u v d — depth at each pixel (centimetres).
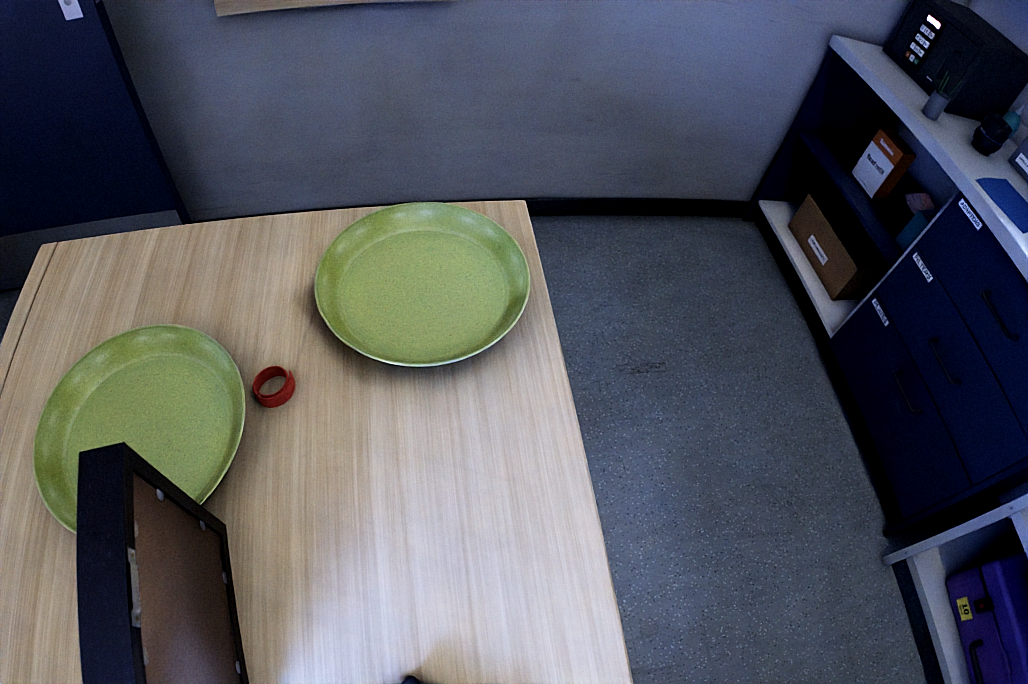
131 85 112.4
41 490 36.5
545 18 130.3
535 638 38.3
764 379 165.4
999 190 102.0
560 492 44.6
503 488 44.4
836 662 120.2
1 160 114.8
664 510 140.1
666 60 144.7
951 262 112.3
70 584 35.7
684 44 140.3
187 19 112.1
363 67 135.2
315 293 49.3
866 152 149.2
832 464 151.3
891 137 139.5
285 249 55.7
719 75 150.2
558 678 36.8
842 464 151.6
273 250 55.5
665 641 122.0
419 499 43.2
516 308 51.6
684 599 127.8
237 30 118.2
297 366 48.5
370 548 40.7
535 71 144.2
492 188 180.7
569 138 166.6
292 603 37.8
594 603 40.0
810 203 174.6
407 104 147.8
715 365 166.4
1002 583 102.0
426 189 176.8
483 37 133.1
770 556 135.1
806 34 138.0
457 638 37.8
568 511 43.8
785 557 135.1
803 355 172.3
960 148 109.6
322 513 41.7
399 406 47.4
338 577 39.2
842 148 165.4
